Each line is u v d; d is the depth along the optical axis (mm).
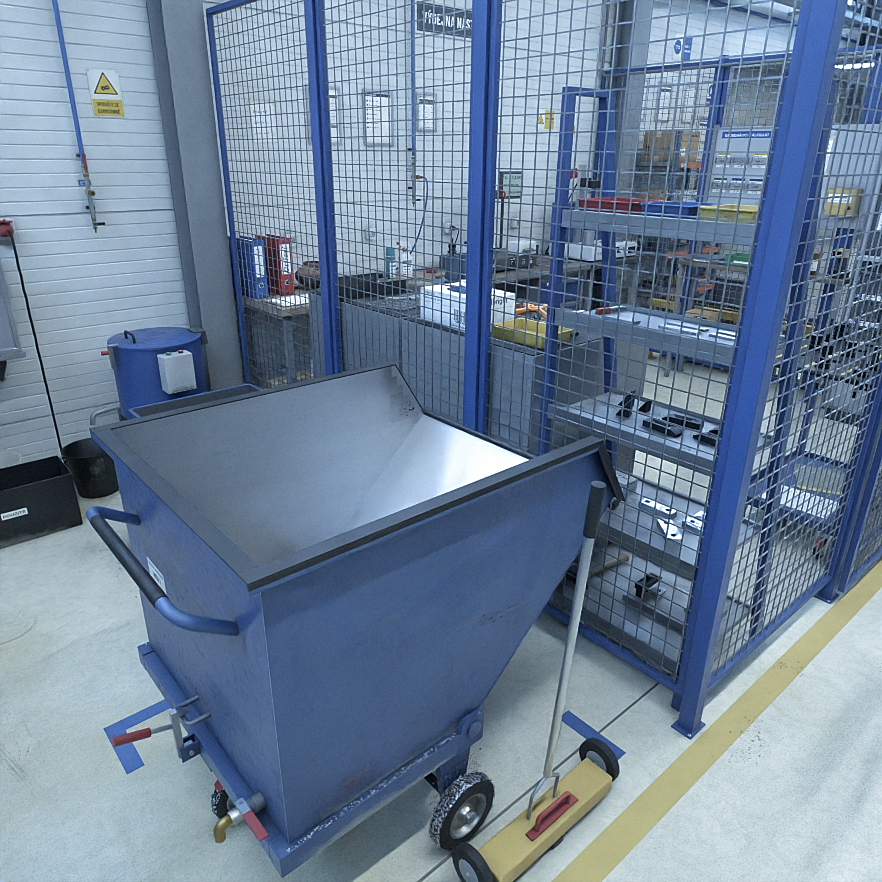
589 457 1683
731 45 6591
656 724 2117
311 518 2178
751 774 1949
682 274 5161
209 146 3491
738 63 4681
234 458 1931
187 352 3294
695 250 5273
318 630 1253
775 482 2137
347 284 3363
